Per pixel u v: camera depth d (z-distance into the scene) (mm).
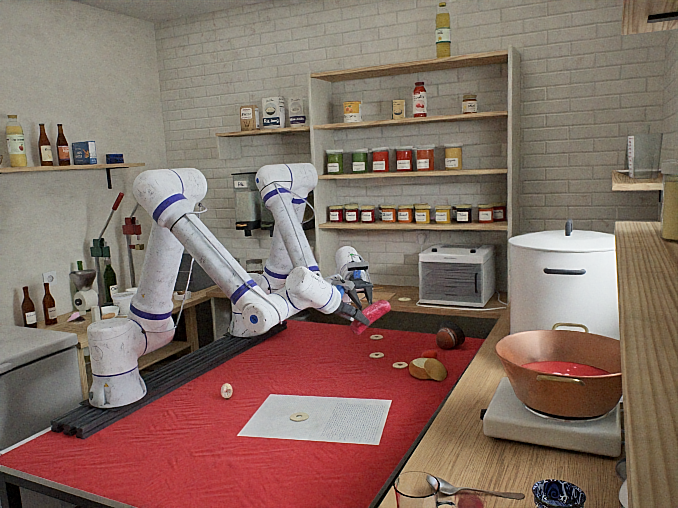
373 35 3225
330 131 3386
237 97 3677
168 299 2170
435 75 3114
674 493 201
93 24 3414
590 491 1154
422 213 3033
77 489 1598
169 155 3995
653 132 2720
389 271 3427
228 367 2491
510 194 2790
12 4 2951
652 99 2699
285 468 1652
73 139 3310
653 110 2705
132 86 3706
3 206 2938
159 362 3546
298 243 2414
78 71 3328
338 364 2464
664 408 265
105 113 3514
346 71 3046
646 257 618
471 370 1822
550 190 2961
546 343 1539
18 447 1855
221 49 3668
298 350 2670
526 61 2906
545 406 1310
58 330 2938
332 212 3297
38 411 2465
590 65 2786
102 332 1993
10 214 2974
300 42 3424
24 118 3030
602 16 2729
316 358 2551
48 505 2523
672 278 518
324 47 3363
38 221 3121
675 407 266
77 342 2635
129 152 3698
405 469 1267
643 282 508
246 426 1926
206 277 3772
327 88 3334
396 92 3223
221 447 1792
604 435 1253
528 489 1171
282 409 2044
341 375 2338
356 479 1578
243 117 3500
